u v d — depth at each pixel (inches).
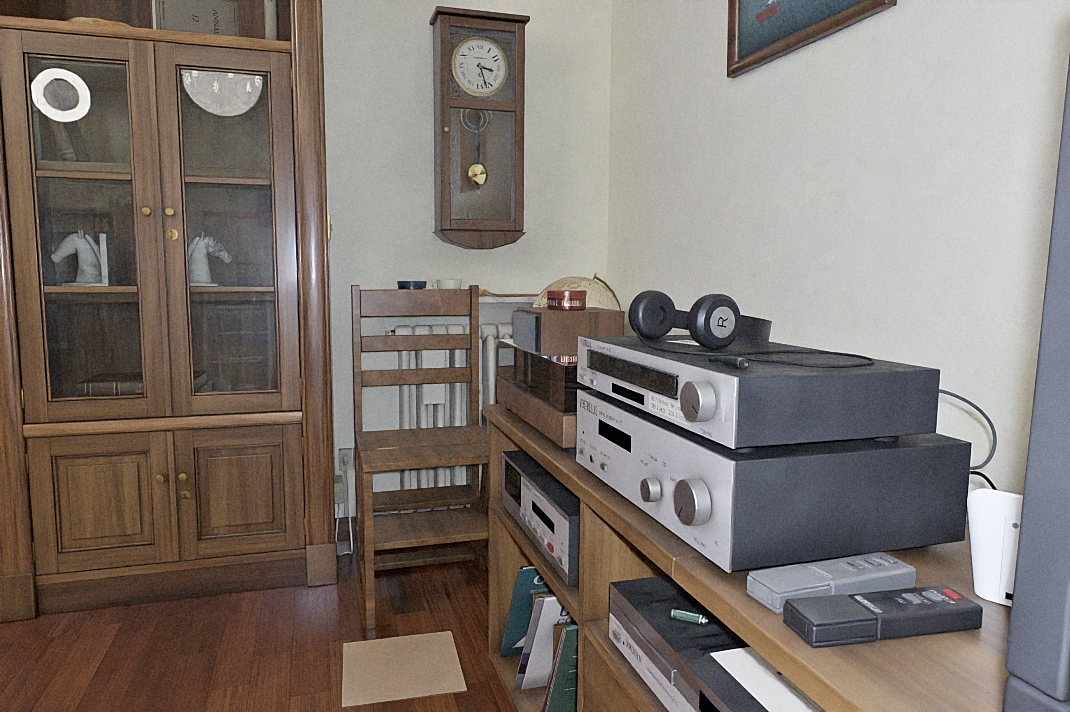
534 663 58.42
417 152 98.98
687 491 29.20
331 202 96.45
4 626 76.88
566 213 106.09
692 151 83.71
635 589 38.46
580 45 103.98
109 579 81.00
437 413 98.13
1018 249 45.40
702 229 82.03
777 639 23.88
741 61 72.46
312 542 86.56
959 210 49.46
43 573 78.98
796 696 28.86
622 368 36.99
